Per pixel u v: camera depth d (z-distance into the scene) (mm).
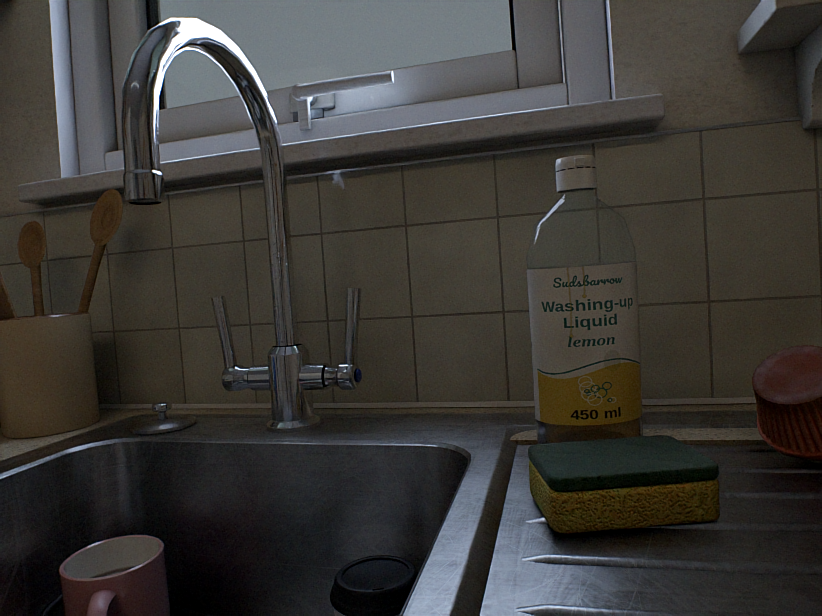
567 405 417
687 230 544
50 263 741
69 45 762
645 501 300
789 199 519
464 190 596
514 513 339
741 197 530
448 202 602
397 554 486
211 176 652
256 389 566
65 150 749
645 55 553
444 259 606
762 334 532
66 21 758
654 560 266
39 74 741
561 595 248
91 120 759
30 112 748
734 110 535
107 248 716
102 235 657
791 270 523
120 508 552
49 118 740
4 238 759
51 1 734
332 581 501
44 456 507
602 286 405
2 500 457
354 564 410
